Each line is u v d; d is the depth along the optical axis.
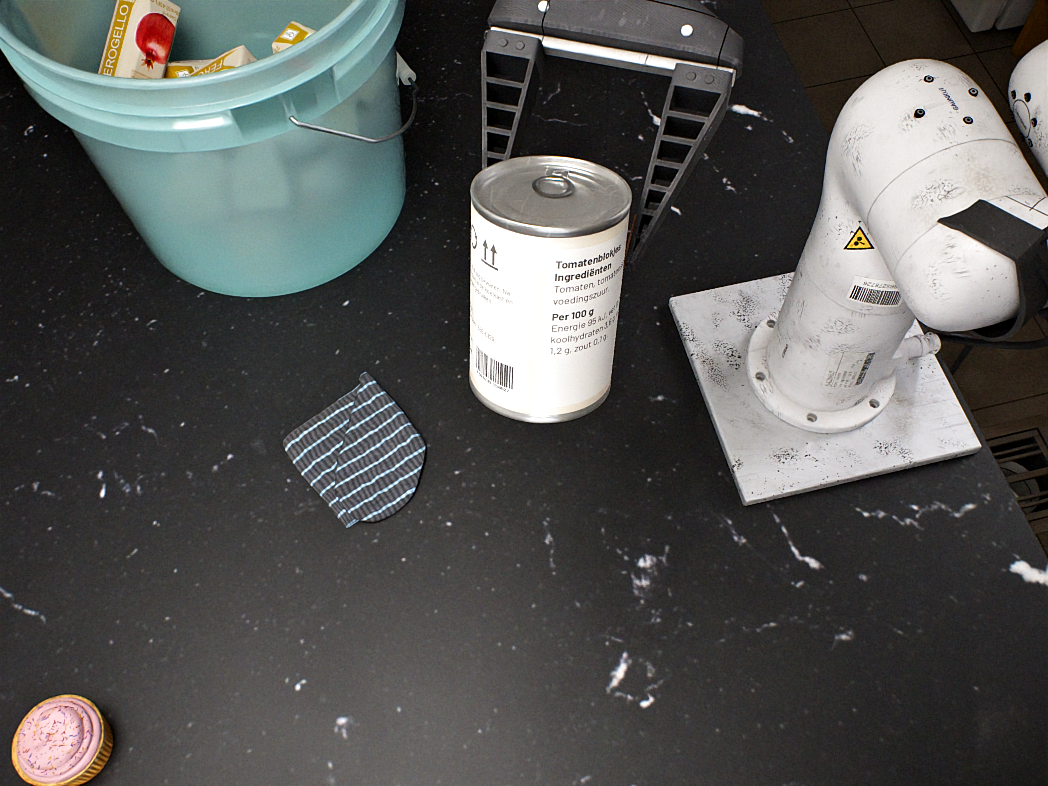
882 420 0.863
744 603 0.800
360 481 0.845
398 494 0.840
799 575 0.811
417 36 1.107
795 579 0.809
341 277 0.954
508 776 0.740
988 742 0.749
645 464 0.858
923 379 0.882
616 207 0.475
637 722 0.757
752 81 1.071
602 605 0.800
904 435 0.856
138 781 0.741
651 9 0.519
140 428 0.879
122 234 0.980
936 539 0.824
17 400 0.893
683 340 0.910
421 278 0.953
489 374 0.511
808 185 1.003
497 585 0.809
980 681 0.770
